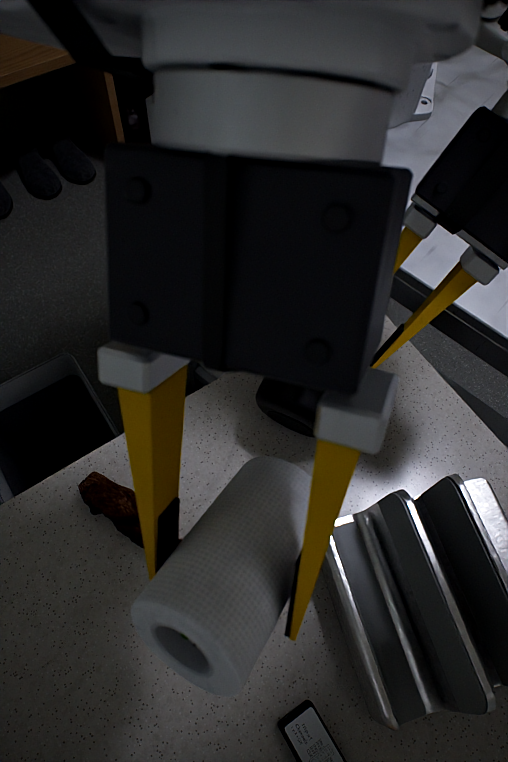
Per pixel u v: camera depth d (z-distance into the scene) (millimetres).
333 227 112
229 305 129
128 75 134
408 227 302
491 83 716
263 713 376
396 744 371
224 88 105
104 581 410
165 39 106
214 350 133
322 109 106
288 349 127
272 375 131
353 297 117
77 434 1227
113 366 155
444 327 585
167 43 106
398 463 465
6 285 1531
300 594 170
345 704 381
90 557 417
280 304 124
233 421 475
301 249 118
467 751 372
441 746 372
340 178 110
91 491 414
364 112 111
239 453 462
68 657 385
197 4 98
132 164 125
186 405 480
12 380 941
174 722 371
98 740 364
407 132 663
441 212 289
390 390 146
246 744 367
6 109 1738
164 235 128
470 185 276
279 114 105
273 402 416
